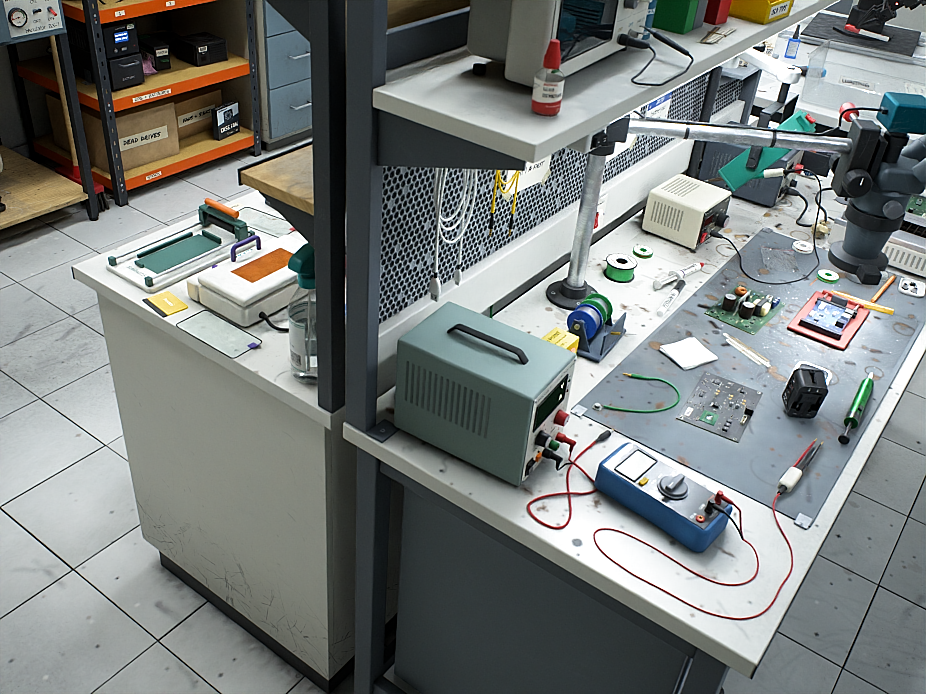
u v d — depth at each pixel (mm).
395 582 1829
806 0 1530
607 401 1403
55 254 3132
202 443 1641
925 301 1744
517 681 1430
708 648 1058
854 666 1960
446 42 1126
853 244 1503
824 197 2127
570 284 1632
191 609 1951
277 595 1727
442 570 1422
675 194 1841
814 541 1190
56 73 3183
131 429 1801
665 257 1817
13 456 2297
